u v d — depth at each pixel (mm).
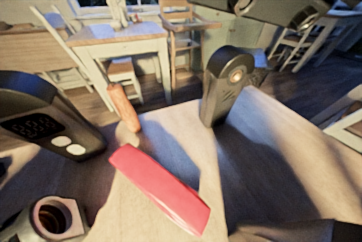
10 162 181
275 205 140
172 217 106
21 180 163
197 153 187
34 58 1147
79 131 140
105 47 787
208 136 210
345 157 180
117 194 150
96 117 1280
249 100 280
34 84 103
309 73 1922
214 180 160
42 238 78
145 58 1712
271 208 138
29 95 94
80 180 162
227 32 1656
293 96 1495
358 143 562
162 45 894
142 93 1588
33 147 199
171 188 114
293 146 194
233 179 160
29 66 1175
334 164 172
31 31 1031
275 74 1914
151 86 1711
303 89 1601
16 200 147
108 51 809
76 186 157
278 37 1993
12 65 1126
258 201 143
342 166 170
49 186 157
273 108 259
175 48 1124
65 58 1231
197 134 213
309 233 54
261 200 143
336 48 2711
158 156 185
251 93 300
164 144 200
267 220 131
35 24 1190
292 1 51
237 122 232
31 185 158
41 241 78
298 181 157
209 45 1700
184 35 1778
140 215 135
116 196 148
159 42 871
